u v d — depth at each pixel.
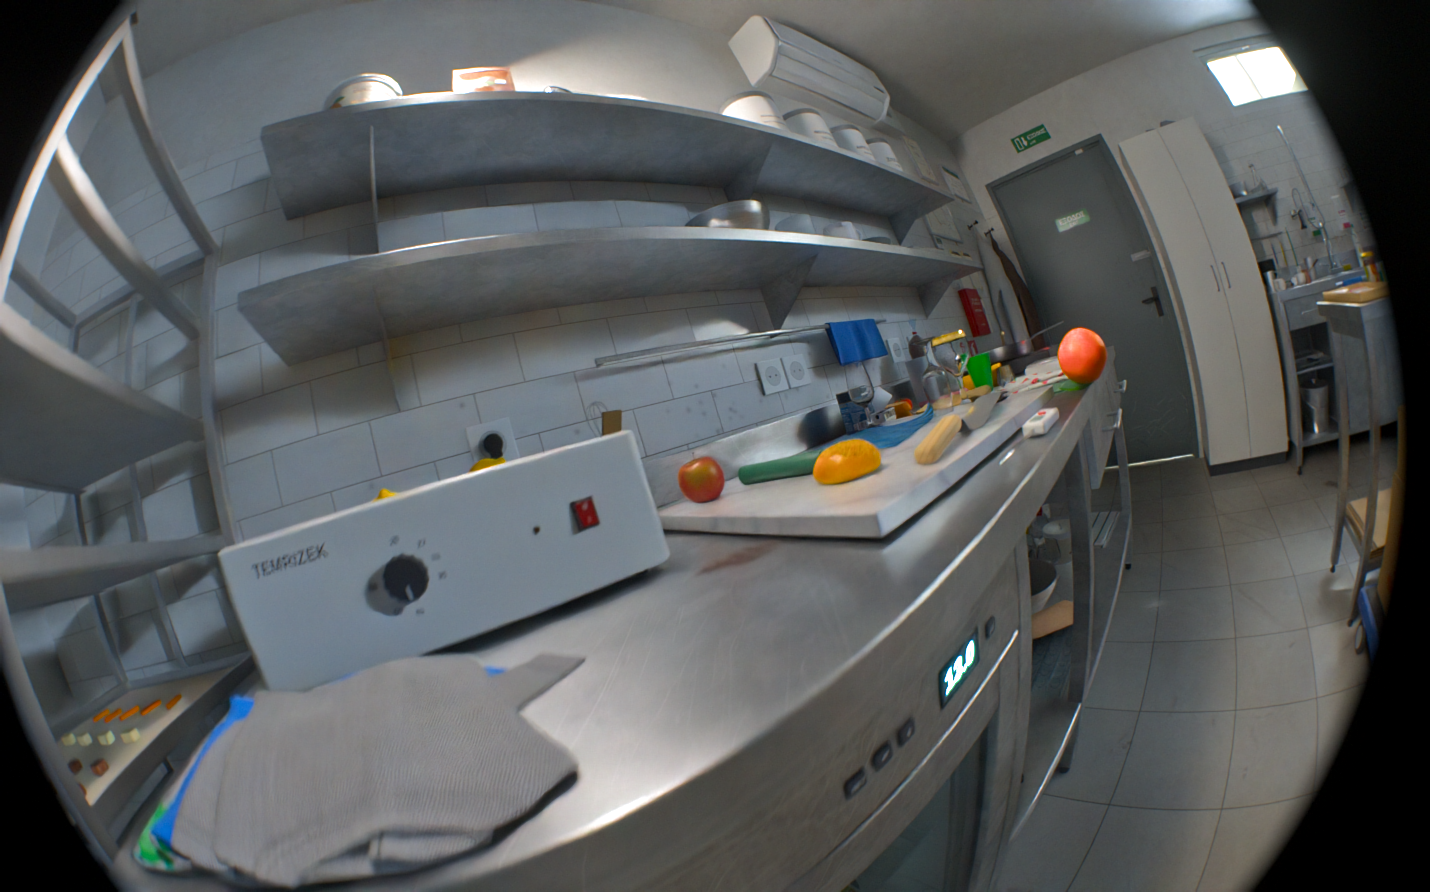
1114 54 1.009
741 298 1.101
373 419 0.656
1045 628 0.828
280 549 0.245
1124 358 1.907
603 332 0.900
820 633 0.207
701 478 0.576
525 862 0.095
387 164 0.593
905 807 0.220
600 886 0.103
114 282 0.311
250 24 0.382
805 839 0.175
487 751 0.146
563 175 0.864
